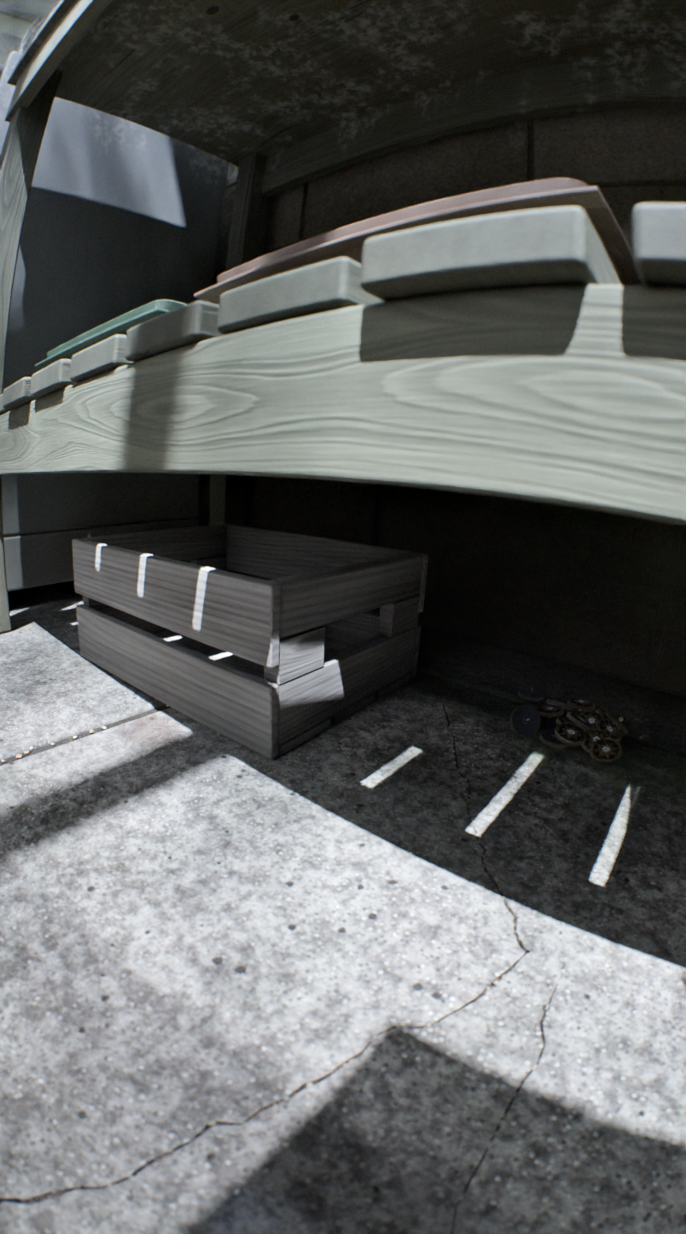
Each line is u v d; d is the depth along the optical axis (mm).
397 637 486
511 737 423
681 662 515
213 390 199
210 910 224
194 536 602
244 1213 90
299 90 477
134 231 625
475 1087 142
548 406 122
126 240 621
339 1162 112
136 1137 109
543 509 582
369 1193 101
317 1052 156
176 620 393
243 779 339
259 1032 162
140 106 472
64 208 523
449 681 533
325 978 192
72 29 242
